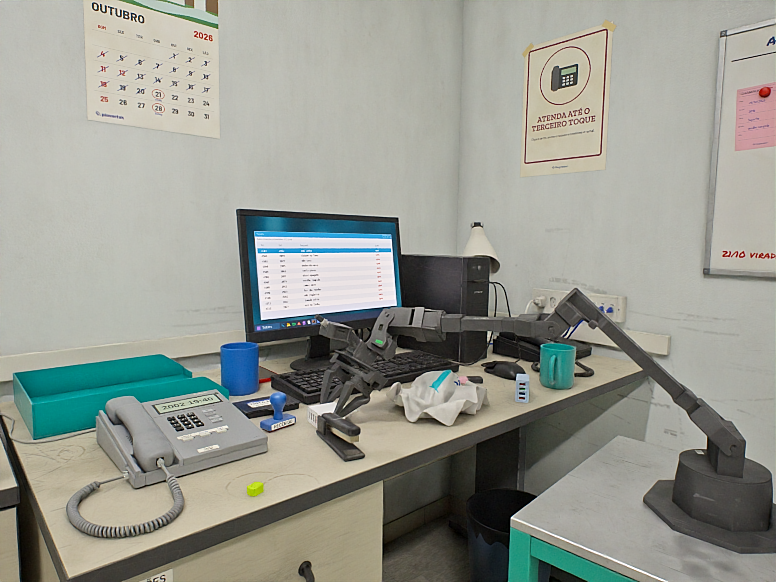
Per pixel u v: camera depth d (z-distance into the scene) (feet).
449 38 6.091
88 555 1.785
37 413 2.771
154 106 4.007
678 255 4.568
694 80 4.403
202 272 4.366
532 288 5.695
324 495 2.322
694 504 2.576
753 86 4.062
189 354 4.283
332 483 2.347
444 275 4.761
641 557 2.309
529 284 5.721
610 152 4.973
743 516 2.467
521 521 2.594
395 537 6.134
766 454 4.153
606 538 2.453
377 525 2.646
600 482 3.026
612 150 4.957
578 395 3.800
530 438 5.813
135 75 3.900
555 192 5.428
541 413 3.481
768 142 4.008
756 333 4.163
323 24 4.947
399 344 5.286
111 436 2.522
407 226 5.889
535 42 5.513
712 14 4.278
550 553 2.500
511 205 5.844
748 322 4.200
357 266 4.617
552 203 5.461
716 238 4.308
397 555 5.818
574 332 5.277
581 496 2.856
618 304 4.873
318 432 2.892
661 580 2.160
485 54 6.004
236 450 2.546
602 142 5.023
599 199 5.078
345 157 5.243
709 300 4.403
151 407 2.799
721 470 2.538
